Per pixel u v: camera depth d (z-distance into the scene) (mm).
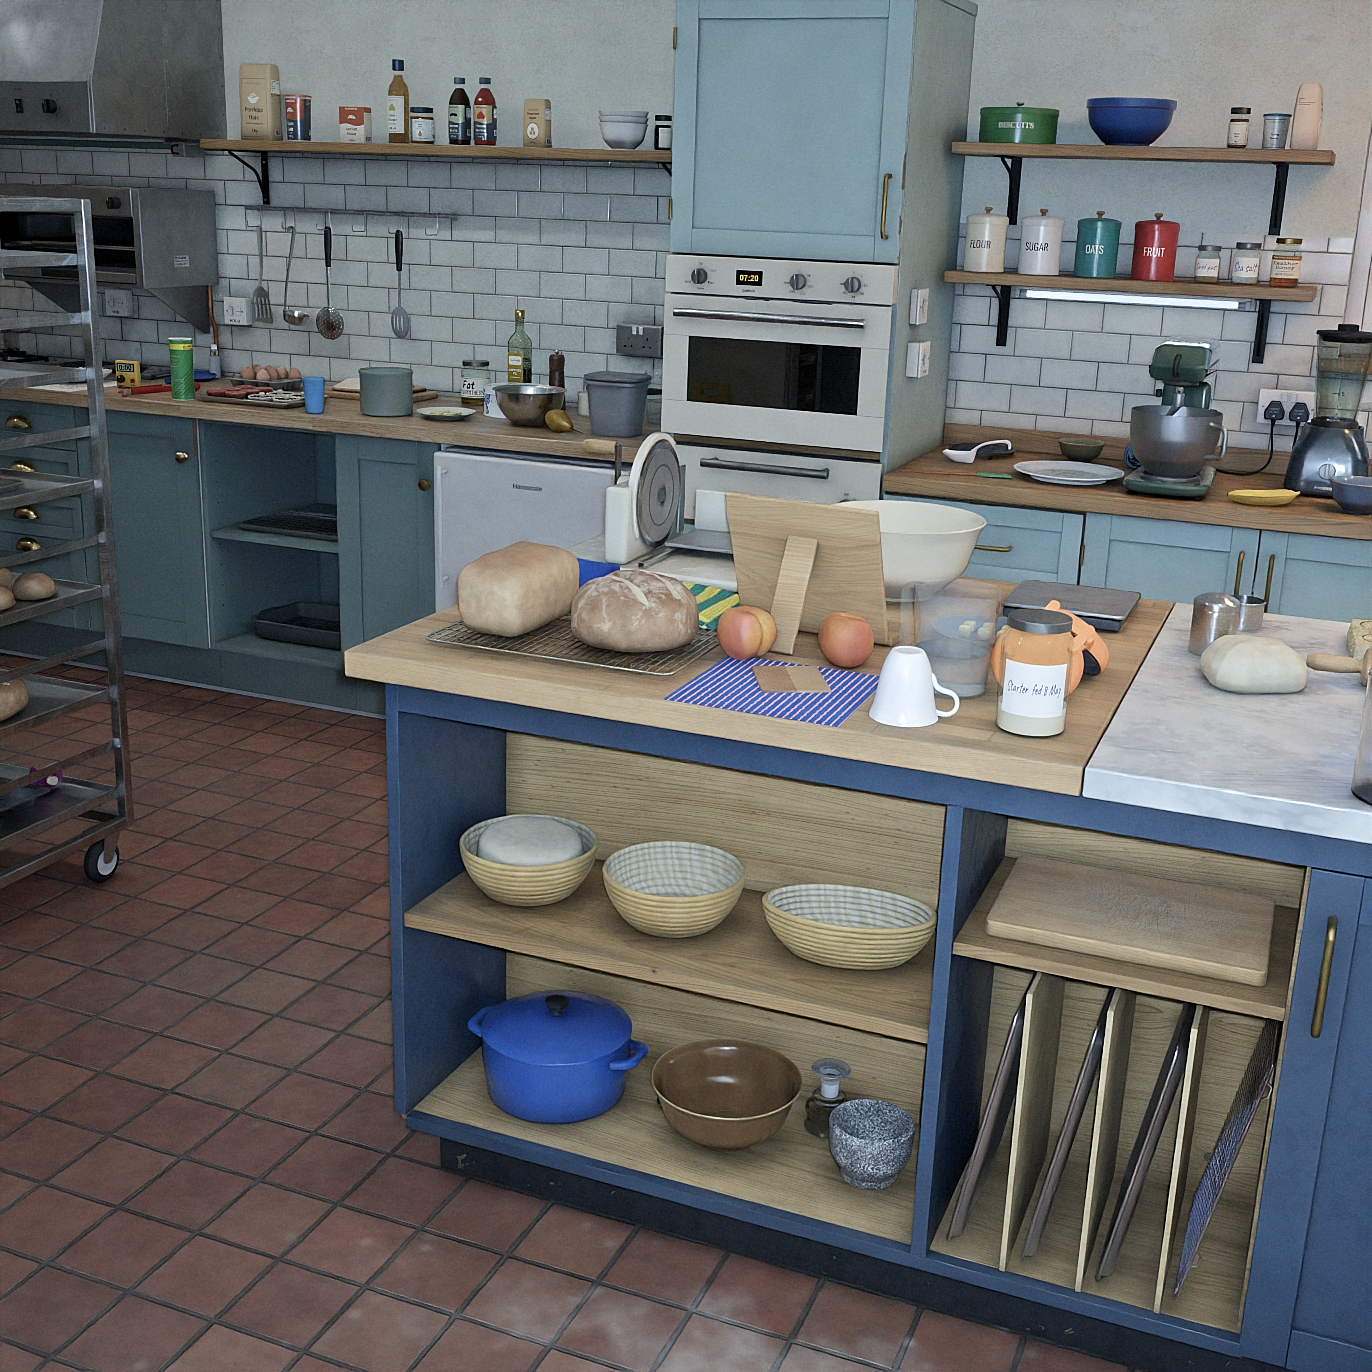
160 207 5027
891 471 4059
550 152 4526
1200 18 4036
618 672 2294
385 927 3517
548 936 2419
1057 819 2036
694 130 3983
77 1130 2735
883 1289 2397
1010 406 4457
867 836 2506
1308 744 2089
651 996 2734
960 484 3934
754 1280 2418
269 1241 2467
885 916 2424
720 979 2306
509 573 2336
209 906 3588
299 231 5166
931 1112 2210
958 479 3977
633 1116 2594
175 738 4645
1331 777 1970
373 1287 2373
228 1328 2278
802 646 2459
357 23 4915
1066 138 4227
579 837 2567
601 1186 2550
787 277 3961
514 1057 2532
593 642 2321
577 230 4803
